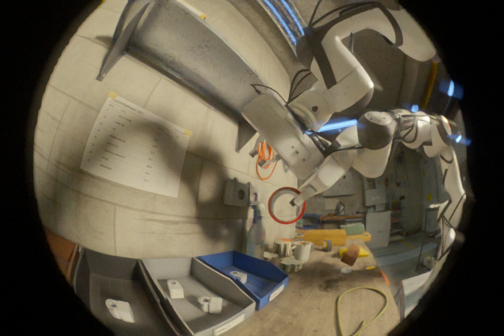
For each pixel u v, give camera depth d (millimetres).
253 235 471
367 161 248
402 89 1014
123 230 204
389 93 1306
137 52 229
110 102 196
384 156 208
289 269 405
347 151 295
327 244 593
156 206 297
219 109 535
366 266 287
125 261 165
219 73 395
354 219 2361
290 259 463
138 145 274
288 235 967
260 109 269
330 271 348
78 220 98
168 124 352
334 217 2664
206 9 470
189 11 161
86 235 106
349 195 3022
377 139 191
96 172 170
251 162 675
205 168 452
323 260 472
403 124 170
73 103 88
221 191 497
